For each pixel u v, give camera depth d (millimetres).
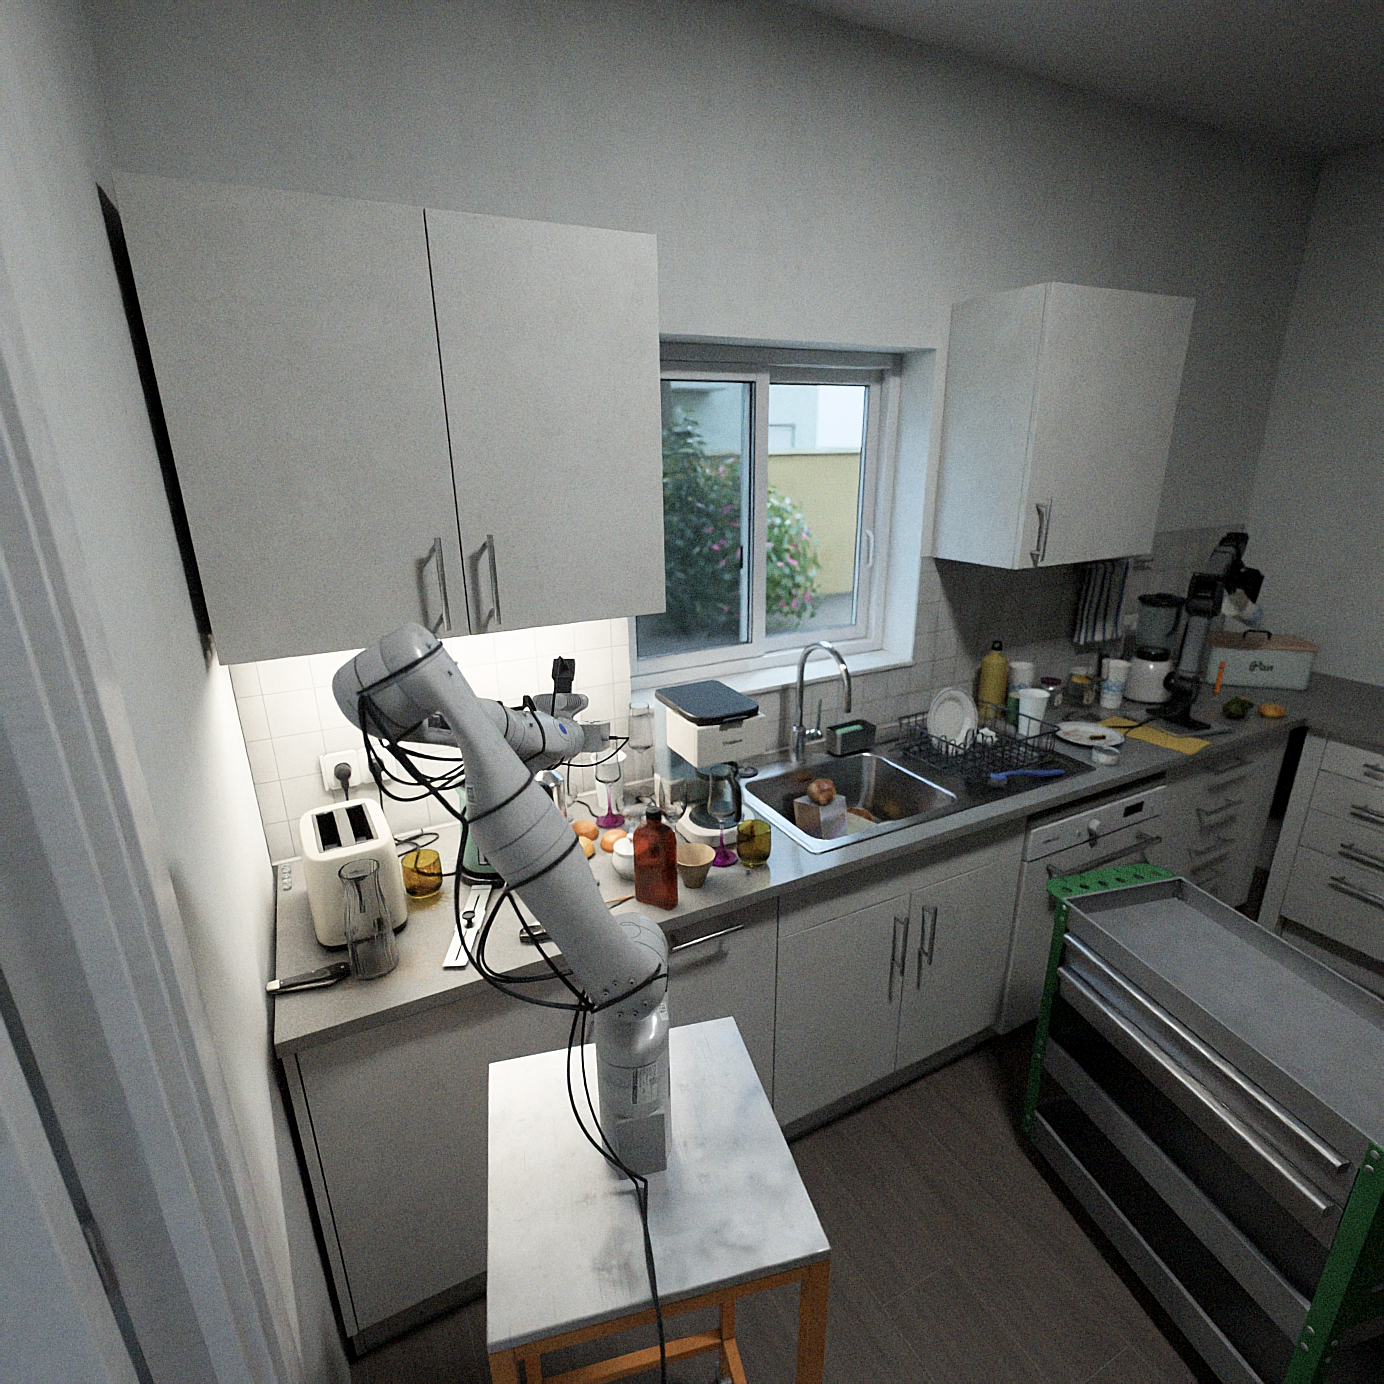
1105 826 2160
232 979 1023
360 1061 1302
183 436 1149
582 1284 814
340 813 1519
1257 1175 1320
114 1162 709
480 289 1280
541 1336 776
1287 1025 1423
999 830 1960
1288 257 2765
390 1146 1377
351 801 1573
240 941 1136
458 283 1262
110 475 833
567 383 1389
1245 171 2535
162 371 1116
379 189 1449
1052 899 2145
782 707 2248
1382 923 2425
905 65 1872
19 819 601
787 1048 1812
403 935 1443
